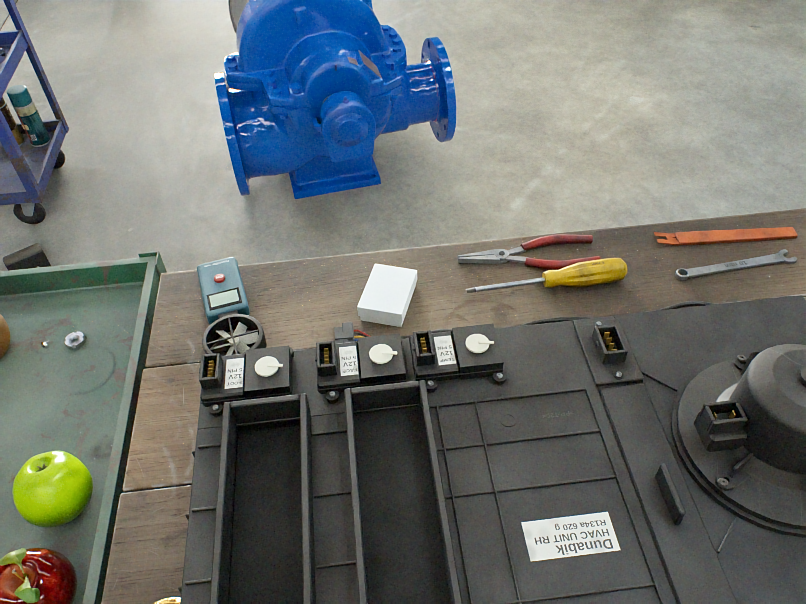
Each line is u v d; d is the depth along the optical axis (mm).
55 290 1058
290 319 892
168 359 854
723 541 551
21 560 703
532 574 541
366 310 867
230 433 611
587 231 986
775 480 566
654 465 595
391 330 874
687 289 904
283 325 885
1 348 949
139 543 697
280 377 650
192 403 809
